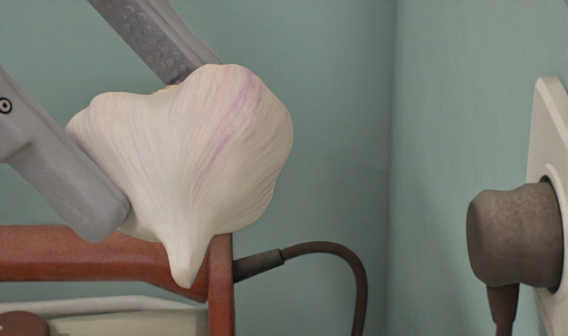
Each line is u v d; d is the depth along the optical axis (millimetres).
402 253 951
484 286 714
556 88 555
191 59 510
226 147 478
